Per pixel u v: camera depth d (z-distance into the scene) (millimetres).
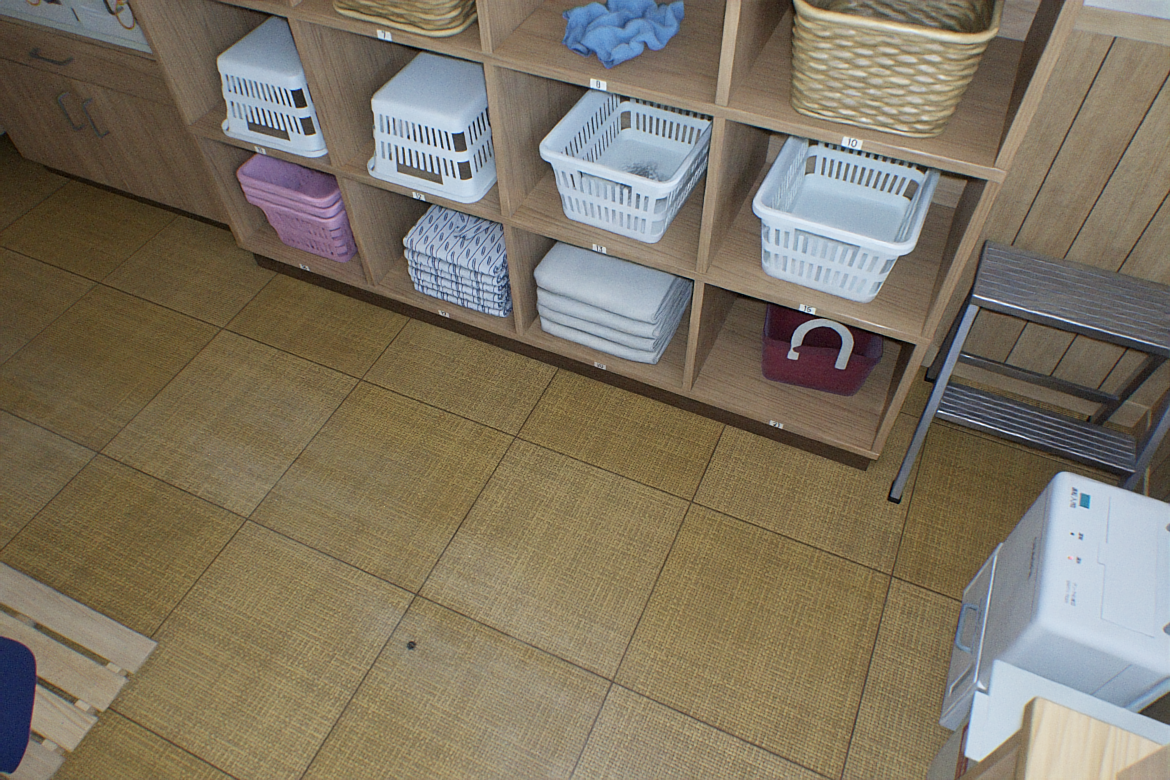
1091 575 1229
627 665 1642
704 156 1749
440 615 1716
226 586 1766
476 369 2139
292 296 2322
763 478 1913
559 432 2007
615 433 2002
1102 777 755
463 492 1904
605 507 1872
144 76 2073
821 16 1190
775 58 1452
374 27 1548
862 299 1571
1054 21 1089
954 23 1471
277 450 1988
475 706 1597
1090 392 1842
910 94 1239
